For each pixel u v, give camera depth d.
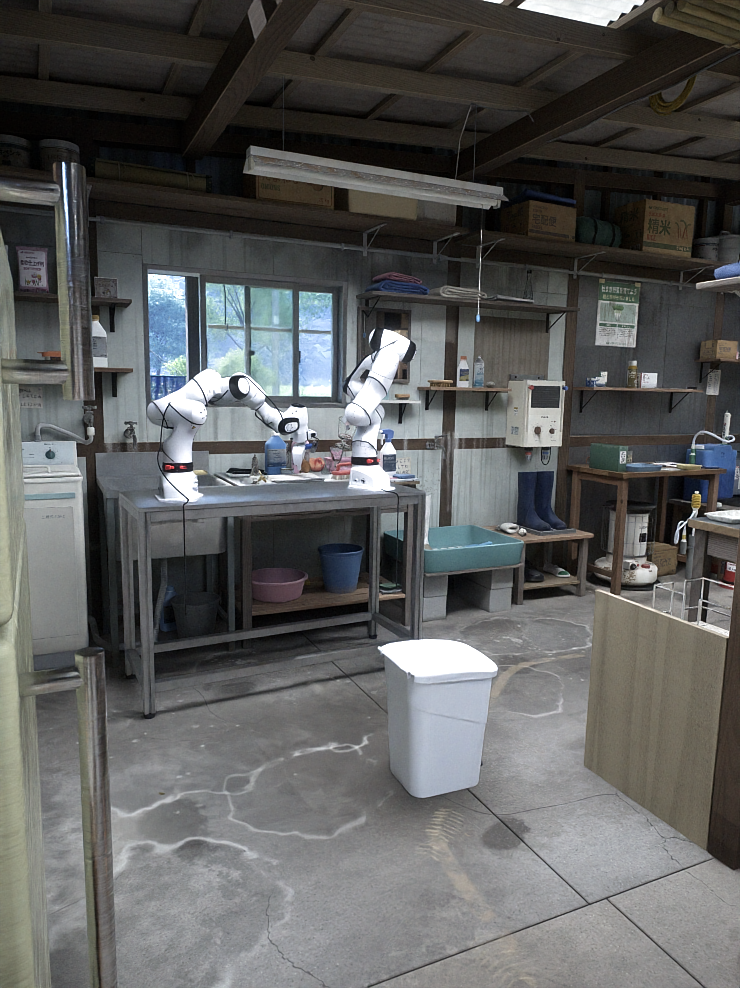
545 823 2.081
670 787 2.071
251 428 3.829
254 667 2.860
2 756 0.497
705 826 1.965
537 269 4.438
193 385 2.848
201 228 3.572
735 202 4.991
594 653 2.334
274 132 3.710
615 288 4.741
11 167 2.935
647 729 2.141
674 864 1.910
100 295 3.298
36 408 3.372
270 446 3.684
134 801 2.153
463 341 4.309
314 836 2.000
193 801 2.158
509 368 4.475
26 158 3.054
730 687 1.869
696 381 5.188
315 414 3.972
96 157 3.374
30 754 0.683
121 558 2.987
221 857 1.904
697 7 1.884
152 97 3.252
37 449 3.304
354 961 1.566
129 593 2.995
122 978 1.509
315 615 3.954
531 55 3.087
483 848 1.962
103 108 3.176
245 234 3.648
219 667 3.194
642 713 2.156
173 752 2.445
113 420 3.526
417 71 3.125
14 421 0.709
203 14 2.564
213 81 2.831
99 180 3.079
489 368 4.412
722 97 3.586
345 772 2.338
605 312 4.735
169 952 1.581
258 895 1.764
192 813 2.098
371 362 3.302
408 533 3.722
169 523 3.193
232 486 3.160
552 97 3.435
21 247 3.156
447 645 2.339
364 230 3.892
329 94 3.438
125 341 3.497
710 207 5.158
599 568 4.584
